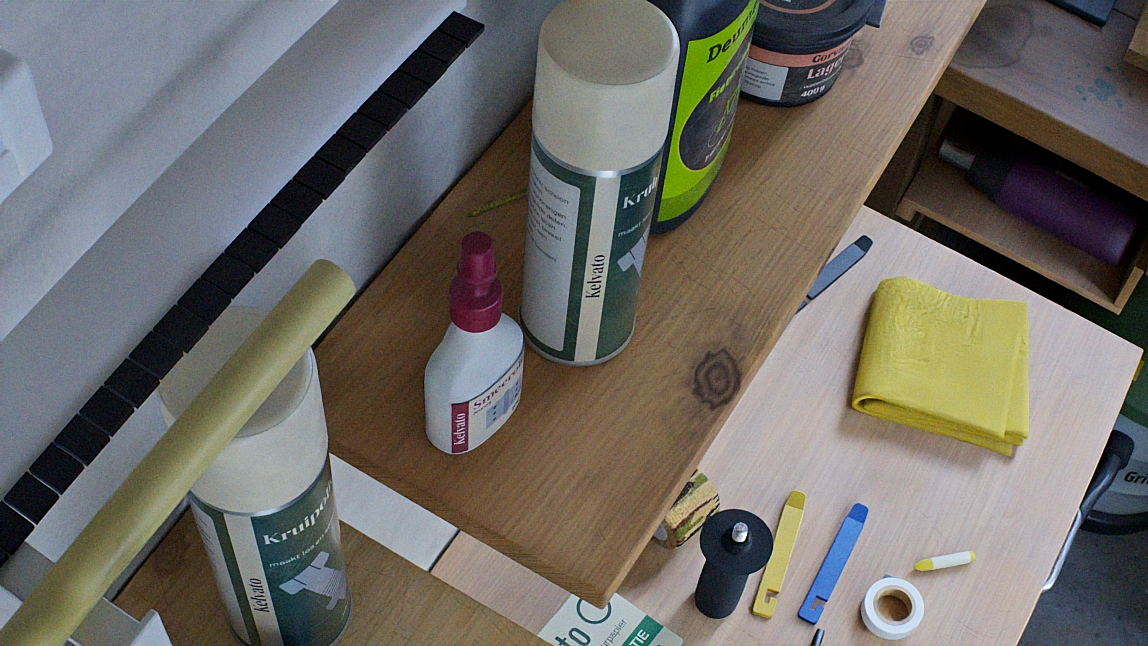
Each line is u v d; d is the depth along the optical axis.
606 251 0.664
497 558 1.123
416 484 0.692
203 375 0.501
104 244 0.466
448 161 0.781
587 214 0.642
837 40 0.795
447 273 0.763
